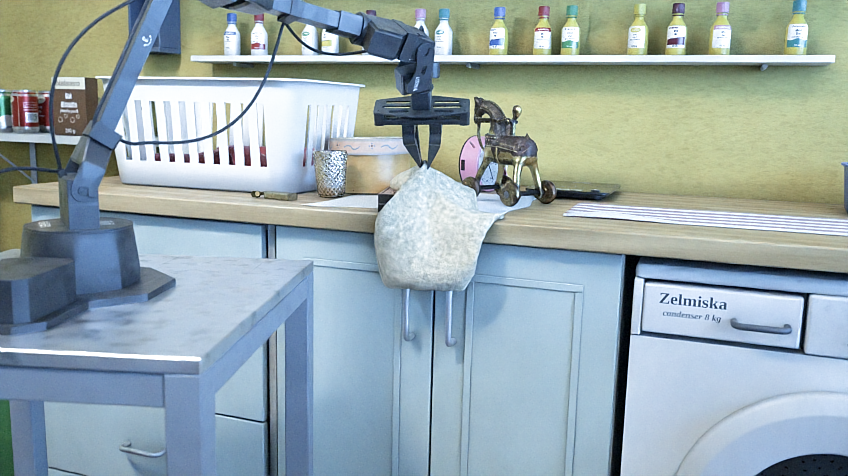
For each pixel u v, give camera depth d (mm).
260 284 1008
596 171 1743
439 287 1206
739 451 1115
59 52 2221
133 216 1467
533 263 1209
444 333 1279
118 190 1504
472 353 1267
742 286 1114
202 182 1548
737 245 1081
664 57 1568
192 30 2056
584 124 1737
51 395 726
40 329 779
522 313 1227
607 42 1694
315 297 1355
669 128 1676
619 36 1684
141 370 713
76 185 890
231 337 793
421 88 1160
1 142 2349
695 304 1131
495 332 1248
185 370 710
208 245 1417
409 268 1209
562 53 1668
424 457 1326
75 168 976
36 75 2263
